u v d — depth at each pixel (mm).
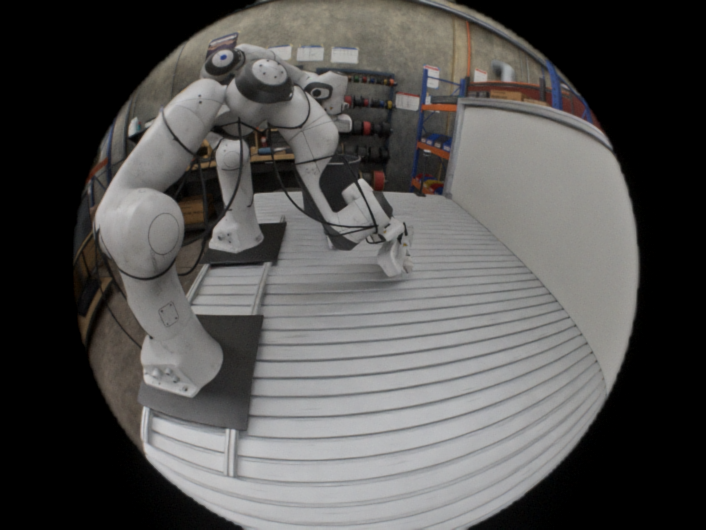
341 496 266
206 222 338
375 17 1632
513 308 661
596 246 493
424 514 225
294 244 897
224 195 699
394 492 273
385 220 571
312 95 720
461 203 1385
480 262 871
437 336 571
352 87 2226
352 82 2189
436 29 1734
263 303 632
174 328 315
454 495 251
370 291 712
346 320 605
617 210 359
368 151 2590
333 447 346
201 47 1413
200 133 288
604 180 396
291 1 1262
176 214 229
